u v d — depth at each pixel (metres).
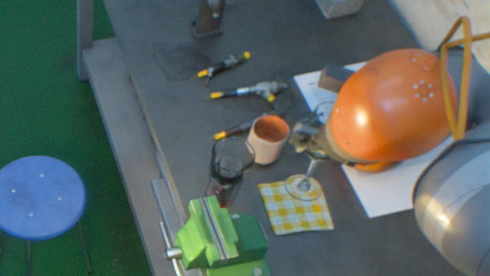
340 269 1.362
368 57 1.634
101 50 2.536
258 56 1.641
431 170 0.666
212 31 1.670
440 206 0.647
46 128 2.611
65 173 1.964
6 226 1.880
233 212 1.431
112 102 2.415
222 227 1.269
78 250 2.352
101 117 2.632
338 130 0.827
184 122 1.549
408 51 0.756
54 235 1.872
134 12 1.721
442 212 0.645
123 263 2.325
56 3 2.938
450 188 0.639
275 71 1.617
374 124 0.739
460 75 0.748
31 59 2.784
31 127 2.615
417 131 0.729
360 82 0.746
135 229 2.388
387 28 1.678
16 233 1.871
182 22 1.701
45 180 1.954
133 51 1.657
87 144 2.571
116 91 2.439
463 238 0.624
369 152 0.775
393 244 1.388
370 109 0.737
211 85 1.600
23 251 2.354
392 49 1.645
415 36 1.675
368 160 0.848
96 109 2.652
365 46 1.651
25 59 2.785
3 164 2.533
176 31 1.686
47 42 2.828
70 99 2.678
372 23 1.687
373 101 0.733
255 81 1.604
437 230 0.657
